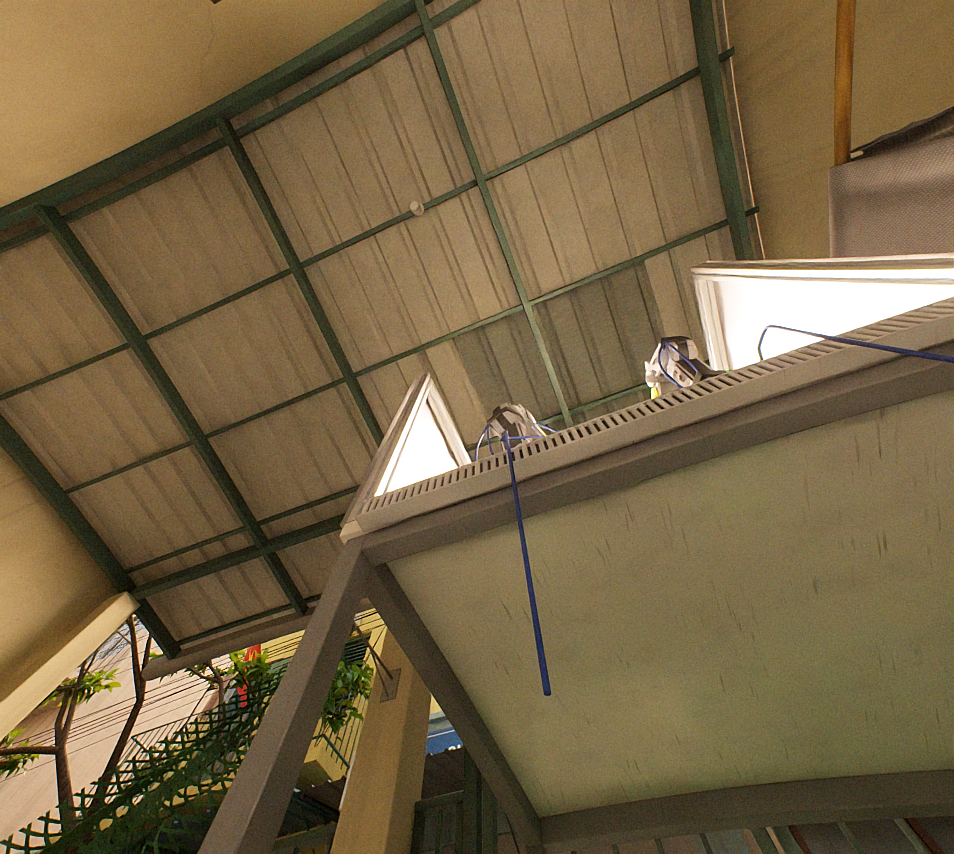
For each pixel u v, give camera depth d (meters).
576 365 2.418
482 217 2.229
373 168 2.211
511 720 0.765
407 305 2.390
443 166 2.173
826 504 0.568
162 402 2.686
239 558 2.811
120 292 2.491
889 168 1.069
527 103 2.069
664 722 0.752
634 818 0.819
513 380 2.471
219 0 1.542
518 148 2.127
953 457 0.536
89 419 2.746
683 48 1.973
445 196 2.181
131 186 2.285
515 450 0.573
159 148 2.154
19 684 2.373
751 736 0.754
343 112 2.138
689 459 0.506
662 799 0.826
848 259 0.820
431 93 2.091
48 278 2.522
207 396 2.642
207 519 2.914
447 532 0.558
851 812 0.751
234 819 0.313
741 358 1.304
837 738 0.743
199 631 3.198
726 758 0.780
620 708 0.743
